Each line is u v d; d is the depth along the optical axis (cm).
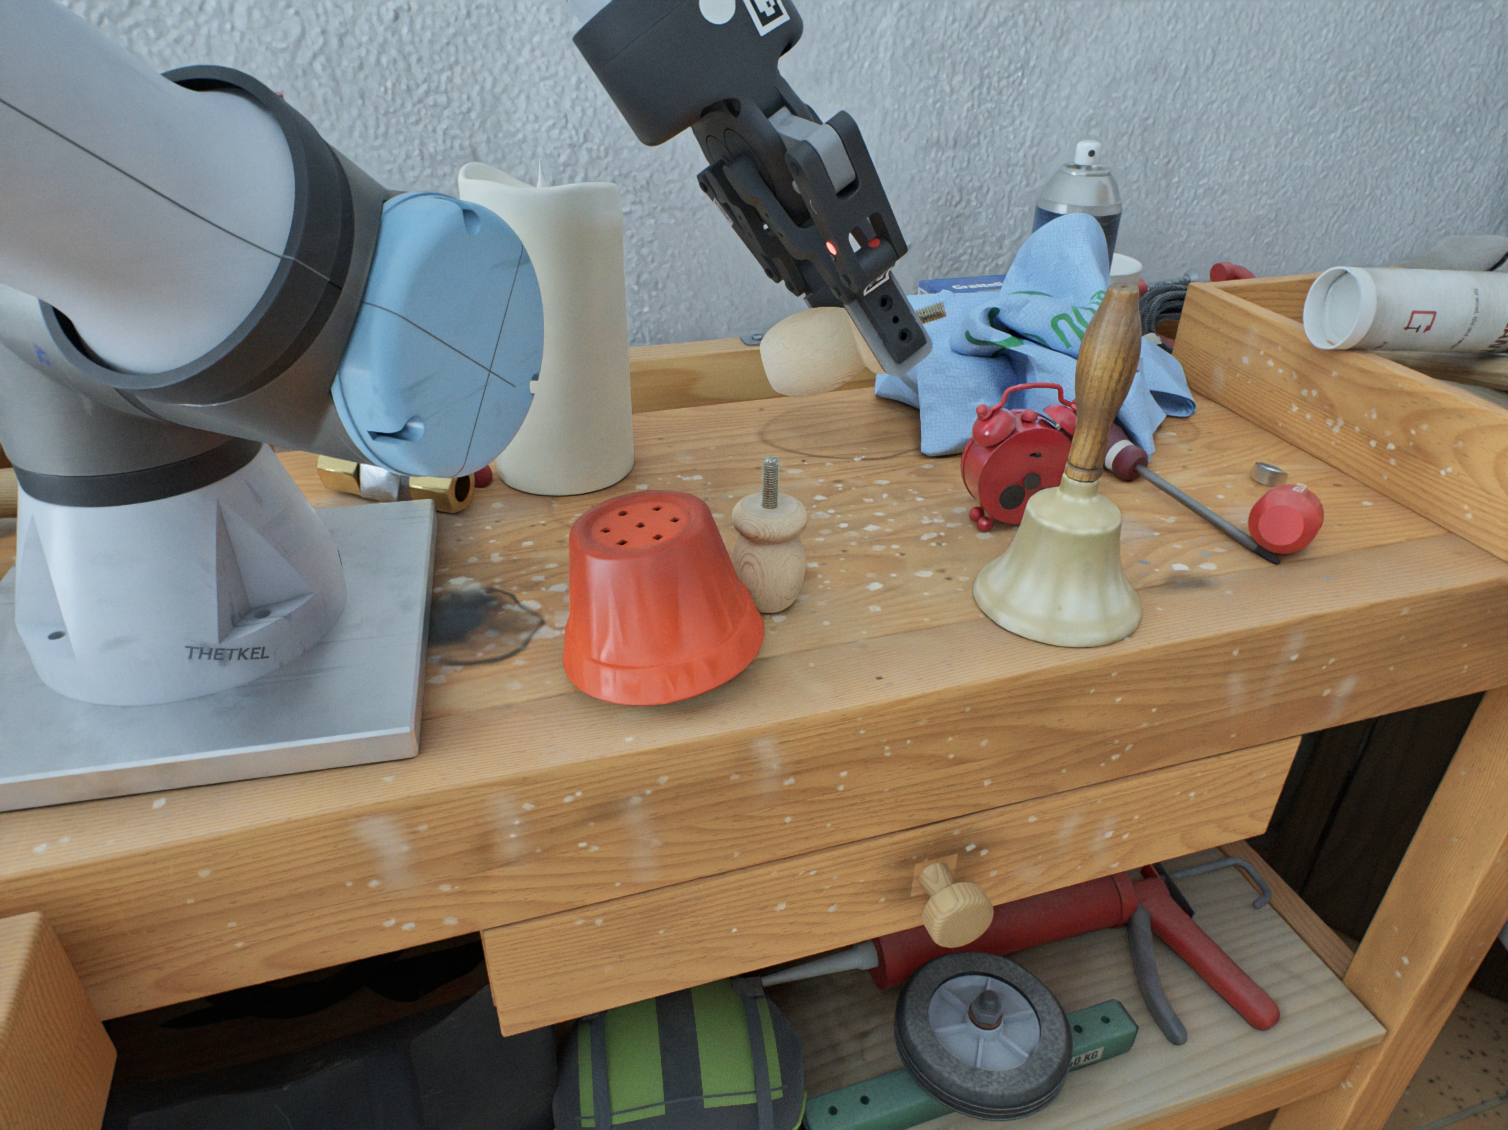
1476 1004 130.5
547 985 47.6
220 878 38.5
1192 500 59.0
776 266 44.7
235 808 38.6
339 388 30.0
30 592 41.2
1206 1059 80.2
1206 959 84.8
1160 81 87.6
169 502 39.3
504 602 50.8
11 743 39.1
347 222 28.3
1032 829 53.1
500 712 43.6
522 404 36.2
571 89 74.3
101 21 64.1
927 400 65.0
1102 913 87.4
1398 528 58.6
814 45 77.9
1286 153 95.4
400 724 40.3
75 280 24.2
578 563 41.2
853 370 43.2
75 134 21.9
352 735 39.8
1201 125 91.0
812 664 46.8
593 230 53.6
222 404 29.0
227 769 39.3
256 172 26.4
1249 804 58.3
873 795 47.6
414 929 42.9
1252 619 50.5
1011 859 53.9
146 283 25.1
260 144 26.8
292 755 39.6
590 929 46.6
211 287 26.1
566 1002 48.7
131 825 37.8
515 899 43.9
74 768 38.0
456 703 44.1
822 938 52.3
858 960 83.8
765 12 35.5
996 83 83.6
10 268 23.3
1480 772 71.6
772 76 35.9
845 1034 81.6
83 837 37.3
